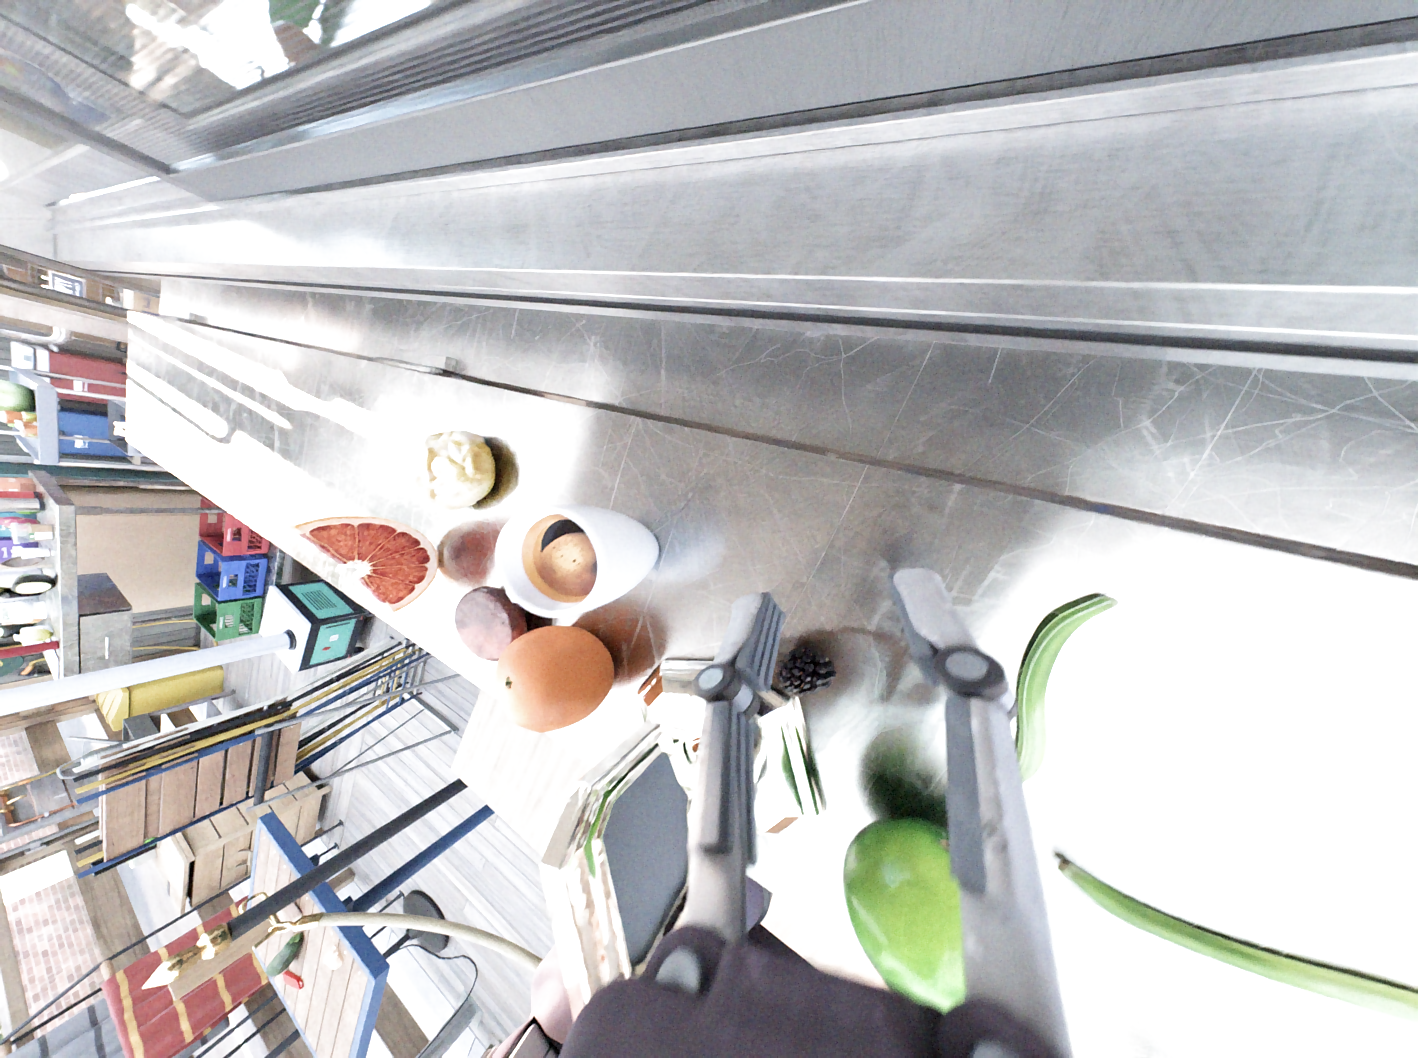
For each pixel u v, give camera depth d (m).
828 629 0.166
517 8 0.097
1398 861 0.105
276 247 0.231
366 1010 0.876
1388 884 0.105
